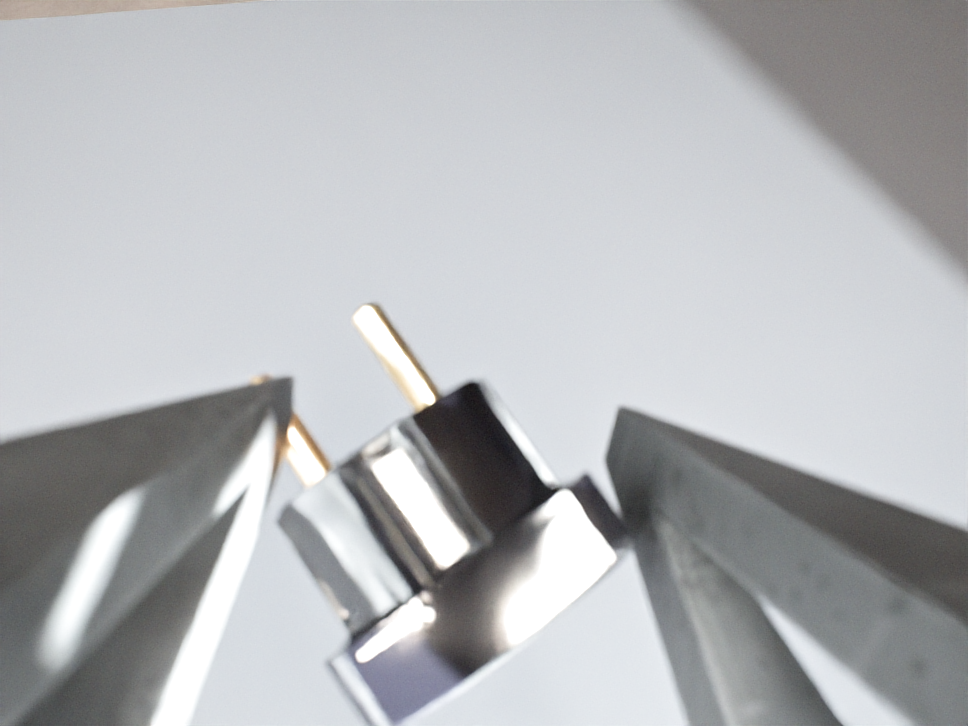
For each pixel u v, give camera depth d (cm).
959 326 30.3
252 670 21.3
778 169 34.4
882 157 35.4
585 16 39.5
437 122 34.2
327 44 36.5
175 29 36.1
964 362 29.3
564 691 21.7
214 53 35.4
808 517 7.5
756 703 8.7
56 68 34.0
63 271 28.1
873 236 32.6
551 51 37.6
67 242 28.8
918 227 33.1
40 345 26.3
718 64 38.2
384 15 38.1
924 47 40.5
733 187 33.5
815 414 27.5
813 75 38.4
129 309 27.4
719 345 28.8
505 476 10.6
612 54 37.9
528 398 26.8
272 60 35.5
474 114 34.7
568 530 10.0
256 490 10.1
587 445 26.0
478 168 32.8
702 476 9.2
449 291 29.1
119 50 35.0
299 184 31.4
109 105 33.0
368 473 10.1
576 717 21.4
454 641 9.6
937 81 38.9
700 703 9.1
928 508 25.8
